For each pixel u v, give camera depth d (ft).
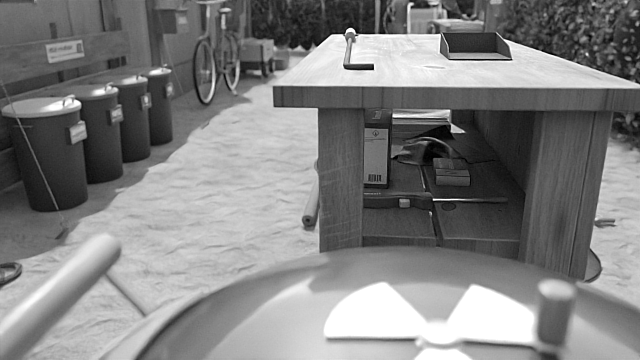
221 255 7.984
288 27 36.767
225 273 7.457
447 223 2.617
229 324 1.075
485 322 0.981
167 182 11.162
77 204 9.882
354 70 2.436
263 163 12.398
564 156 2.165
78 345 5.931
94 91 10.565
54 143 9.267
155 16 15.458
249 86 23.167
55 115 9.136
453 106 2.012
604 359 0.916
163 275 7.429
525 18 22.719
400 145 3.969
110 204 10.006
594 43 15.432
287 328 1.008
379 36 4.494
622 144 13.712
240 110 18.226
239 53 22.891
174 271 7.535
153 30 15.957
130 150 12.419
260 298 1.159
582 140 2.137
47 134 9.159
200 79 23.417
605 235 8.576
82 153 9.901
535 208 2.249
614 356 0.928
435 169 3.223
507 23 25.322
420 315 1.018
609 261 7.737
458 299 1.070
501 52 2.967
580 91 1.950
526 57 2.892
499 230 2.534
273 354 0.938
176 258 7.915
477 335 0.943
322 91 2.041
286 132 15.246
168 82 13.817
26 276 7.449
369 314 1.008
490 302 1.044
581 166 2.172
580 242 2.280
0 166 9.531
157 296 6.909
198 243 8.392
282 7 36.413
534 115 2.891
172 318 1.236
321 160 2.271
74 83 11.819
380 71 2.397
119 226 9.042
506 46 2.857
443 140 4.089
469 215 2.710
